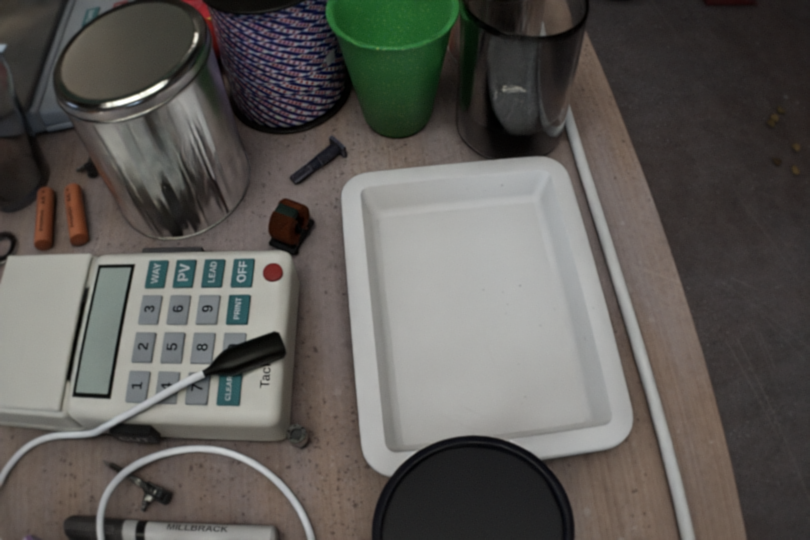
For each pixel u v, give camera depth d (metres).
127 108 0.354
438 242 0.453
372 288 0.419
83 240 0.463
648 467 0.375
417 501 0.280
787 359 1.297
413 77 0.435
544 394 0.398
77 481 0.381
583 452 0.360
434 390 0.402
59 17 0.548
